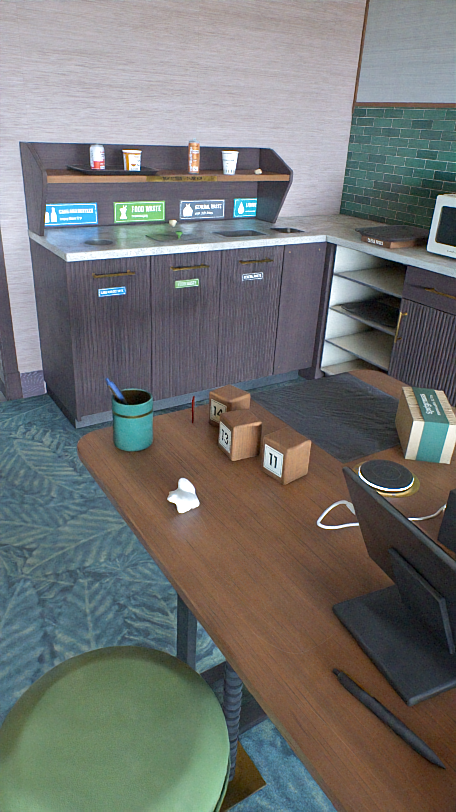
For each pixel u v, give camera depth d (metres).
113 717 0.848
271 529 0.882
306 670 0.659
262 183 3.447
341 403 1.291
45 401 3.222
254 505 0.935
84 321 2.667
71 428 2.963
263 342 3.300
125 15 2.761
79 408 2.836
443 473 1.050
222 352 3.171
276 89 3.330
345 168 3.815
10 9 2.513
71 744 0.810
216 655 1.756
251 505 0.935
